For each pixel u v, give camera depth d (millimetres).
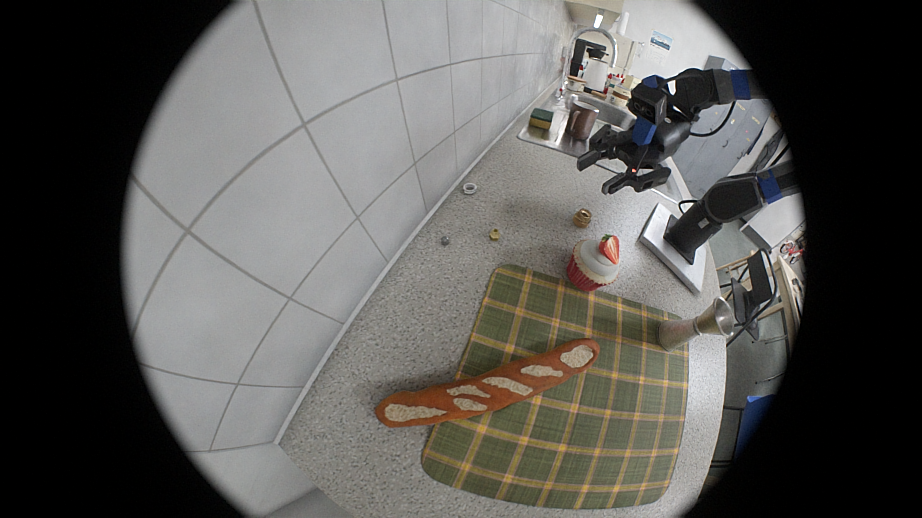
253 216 89
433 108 206
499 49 259
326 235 154
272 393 126
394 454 143
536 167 382
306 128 98
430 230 297
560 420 156
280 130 83
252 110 61
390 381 187
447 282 251
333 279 179
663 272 241
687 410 126
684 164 1579
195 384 53
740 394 492
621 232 287
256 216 91
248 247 91
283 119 81
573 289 236
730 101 83
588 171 380
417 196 262
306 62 72
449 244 282
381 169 182
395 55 123
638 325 201
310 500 180
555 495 108
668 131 171
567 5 533
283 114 79
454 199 332
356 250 196
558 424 154
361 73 109
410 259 271
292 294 137
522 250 273
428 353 204
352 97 116
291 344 145
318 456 130
